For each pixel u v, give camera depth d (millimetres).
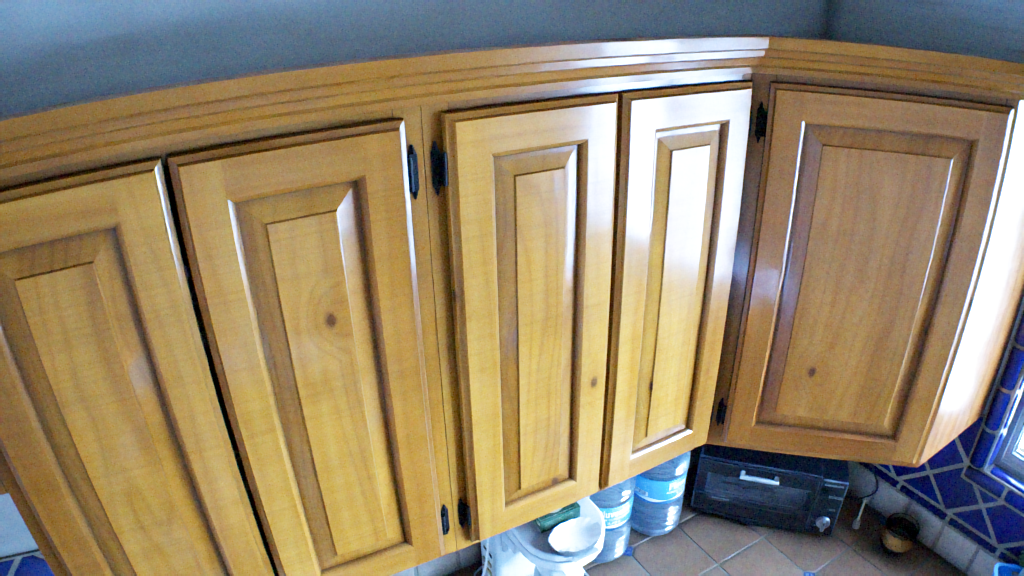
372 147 743
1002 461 1333
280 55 960
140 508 757
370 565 977
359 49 1015
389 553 990
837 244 1062
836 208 1039
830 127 1000
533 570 1496
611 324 1046
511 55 757
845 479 1505
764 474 1571
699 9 1305
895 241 1028
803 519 1579
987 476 1327
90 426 691
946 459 1429
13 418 638
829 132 1002
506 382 983
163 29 862
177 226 969
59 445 686
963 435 1378
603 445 1150
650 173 957
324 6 964
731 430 1271
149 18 847
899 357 1105
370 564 977
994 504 1315
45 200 588
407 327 854
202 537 824
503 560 1426
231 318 733
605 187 926
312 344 797
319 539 923
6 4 737
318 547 929
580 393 1056
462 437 992
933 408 1127
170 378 721
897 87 949
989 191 942
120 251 655
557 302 962
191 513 803
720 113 983
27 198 578
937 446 1223
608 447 1151
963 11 1186
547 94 852
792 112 1000
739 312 1188
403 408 898
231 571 858
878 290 1070
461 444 1001
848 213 1036
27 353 633
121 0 818
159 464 751
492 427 990
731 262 1121
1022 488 1254
